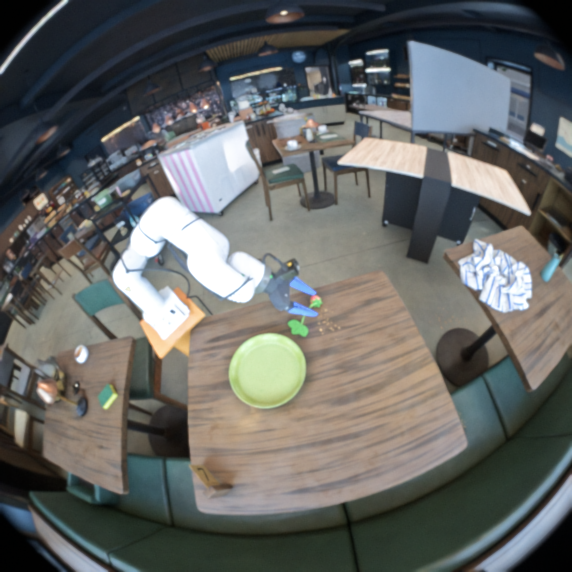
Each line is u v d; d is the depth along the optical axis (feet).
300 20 7.385
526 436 1.006
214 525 1.428
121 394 1.845
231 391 1.769
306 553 0.893
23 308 6.560
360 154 4.747
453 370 3.319
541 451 0.578
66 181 18.638
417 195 5.066
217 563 0.723
